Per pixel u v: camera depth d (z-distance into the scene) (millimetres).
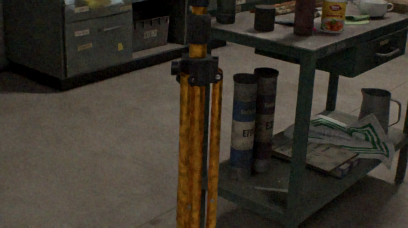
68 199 2434
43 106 3402
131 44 3913
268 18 1861
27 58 3773
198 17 1468
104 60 3767
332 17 1875
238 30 1872
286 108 3519
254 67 4267
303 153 1832
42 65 3680
